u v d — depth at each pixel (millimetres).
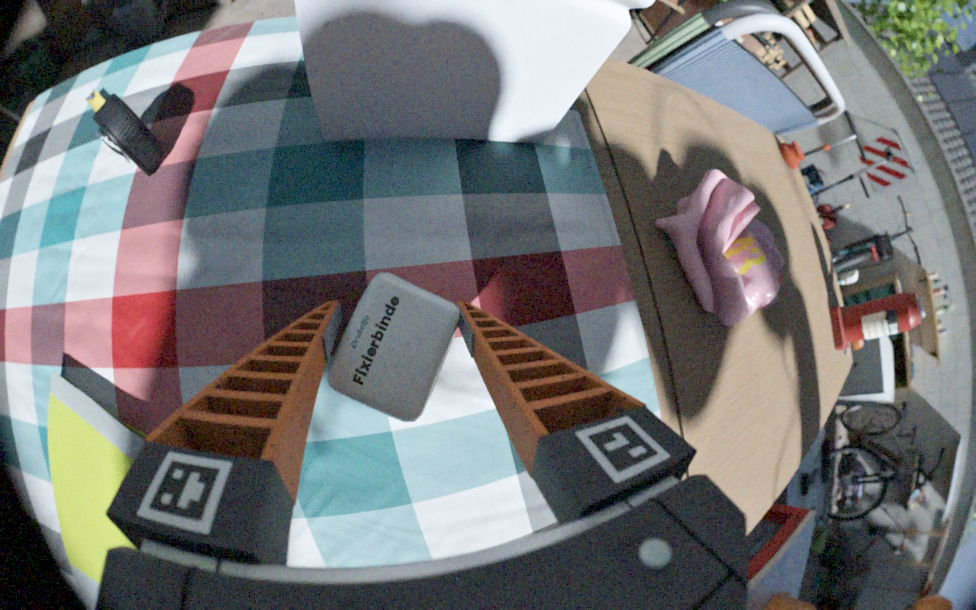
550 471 61
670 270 246
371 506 113
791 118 490
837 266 1345
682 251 230
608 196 241
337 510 105
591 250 216
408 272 161
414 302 130
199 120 122
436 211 178
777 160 496
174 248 102
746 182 375
